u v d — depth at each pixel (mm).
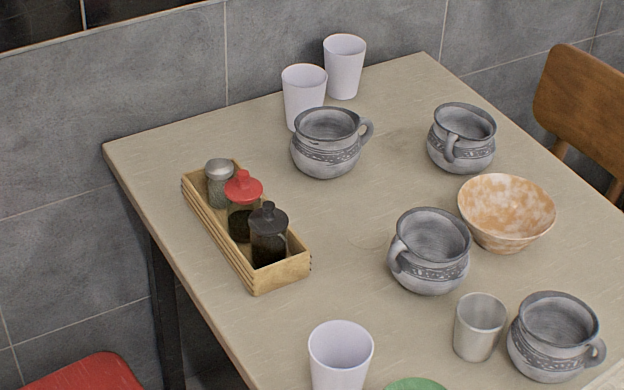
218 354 2021
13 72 1322
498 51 1899
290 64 1612
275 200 1386
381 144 1510
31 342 1685
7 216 1478
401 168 1460
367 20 1645
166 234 1316
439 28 1759
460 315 1147
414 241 1282
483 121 1452
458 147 1395
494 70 1930
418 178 1441
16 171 1434
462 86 1666
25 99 1363
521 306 1100
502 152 1505
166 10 1403
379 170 1454
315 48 1620
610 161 1674
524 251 1311
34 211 1503
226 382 2012
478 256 1300
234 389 1997
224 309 1202
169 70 1479
